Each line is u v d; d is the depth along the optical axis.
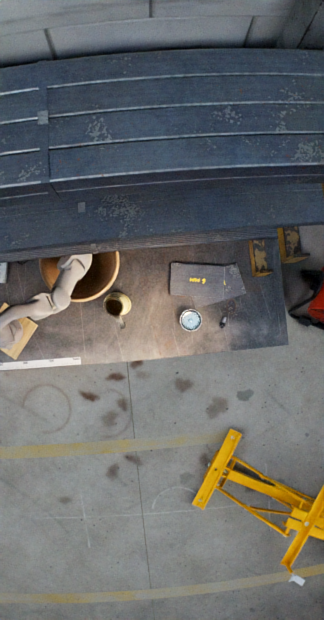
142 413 2.533
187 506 2.507
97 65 0.623
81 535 2.485
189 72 0.625
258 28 0.812
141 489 2.508
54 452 2.511
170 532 2.496
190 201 0.978
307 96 0.627
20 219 0.969
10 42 0.785
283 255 1.039
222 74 0.627
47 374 2.536
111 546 2.485
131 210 0.974
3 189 0.619
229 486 2.518
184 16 0.768
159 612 2.463
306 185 0.985
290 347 2.569
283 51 0.630
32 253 1.259
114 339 1.677
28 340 1.671
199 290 1.677
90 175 0.614
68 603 2.456
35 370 2.535
